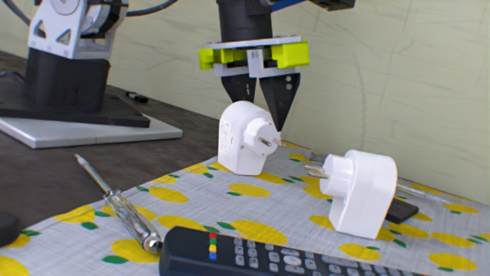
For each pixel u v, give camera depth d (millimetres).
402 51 794
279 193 598
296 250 403
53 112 630
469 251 552
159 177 563
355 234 524
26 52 1039
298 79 580
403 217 594
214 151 702
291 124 868
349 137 837
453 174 790
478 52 758
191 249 365
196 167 618
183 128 779
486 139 768
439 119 787
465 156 781
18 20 1036
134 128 679
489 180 773
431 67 782
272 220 517
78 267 360
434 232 590
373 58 810
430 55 781
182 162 628
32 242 377
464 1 756
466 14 757
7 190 450
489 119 763
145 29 941
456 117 778
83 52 653
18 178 479
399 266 481
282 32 854
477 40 756
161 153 642
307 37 841
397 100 805
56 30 637
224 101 904
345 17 817
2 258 350
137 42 949
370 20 804
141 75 955
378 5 798
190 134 756
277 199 577
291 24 848
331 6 681
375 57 808
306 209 568
